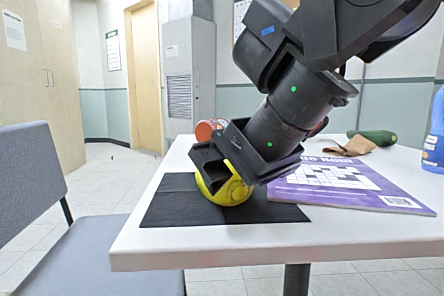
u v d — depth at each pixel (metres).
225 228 0.267
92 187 2.355
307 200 0.325
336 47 0.162
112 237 0.697
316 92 0.196
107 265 0.582
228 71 2.468
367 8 0.148
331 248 0.245
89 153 3.741
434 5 0.166
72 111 2.821
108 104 4.386
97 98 4.433
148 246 0.234
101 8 4.009
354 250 0.248
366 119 1.720
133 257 0.229
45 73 2.337
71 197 2.120
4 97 1.847
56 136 2.505
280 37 0.205
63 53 2.647
